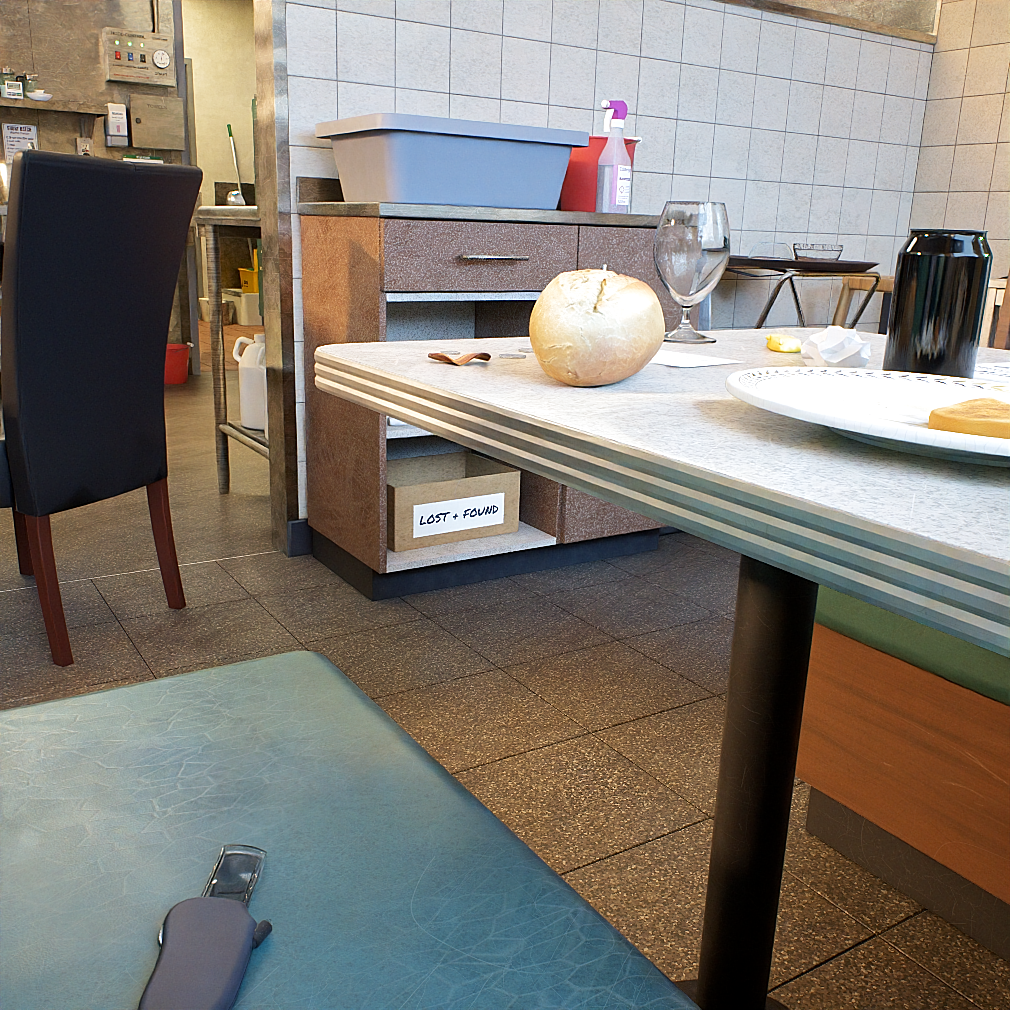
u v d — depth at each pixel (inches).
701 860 56.03
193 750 30.54
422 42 98.01
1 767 29.25
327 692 34.60
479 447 25.82
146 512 117.94
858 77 130.89
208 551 104.93
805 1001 45.95
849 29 127.92
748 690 36.43
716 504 18.71
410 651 82.11
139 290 78.08
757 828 37.60
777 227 129.81
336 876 24.89
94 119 192.42
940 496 17.56
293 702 33.80
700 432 22.49
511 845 26.53
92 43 195.06
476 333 107.54
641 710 73.34
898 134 137.69
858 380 26.35
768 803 37.30
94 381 76.55
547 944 22.78
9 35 187.43
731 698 37.27
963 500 17.34
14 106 181.94
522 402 25.57
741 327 130.91
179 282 214.96
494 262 86.92
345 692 34.66
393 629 86.43
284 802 27.98
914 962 48.76
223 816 27.23
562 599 94.83
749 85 121.40
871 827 54.96
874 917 51.82
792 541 17.23
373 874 25.02
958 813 48.61
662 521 20.13
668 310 98.85
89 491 77.85
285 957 22.10
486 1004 20.96
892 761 51.54
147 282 78.68
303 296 96.74
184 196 78.77
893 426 19.07
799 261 106.47
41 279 69.31
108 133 197.92
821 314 138.41
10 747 30.35
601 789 62.80
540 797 61.69
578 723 71.17
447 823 27.26
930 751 49.53
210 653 80.46
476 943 22.74
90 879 24.47
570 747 67.77
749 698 36.46
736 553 110.31
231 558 103.04
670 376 31.10
